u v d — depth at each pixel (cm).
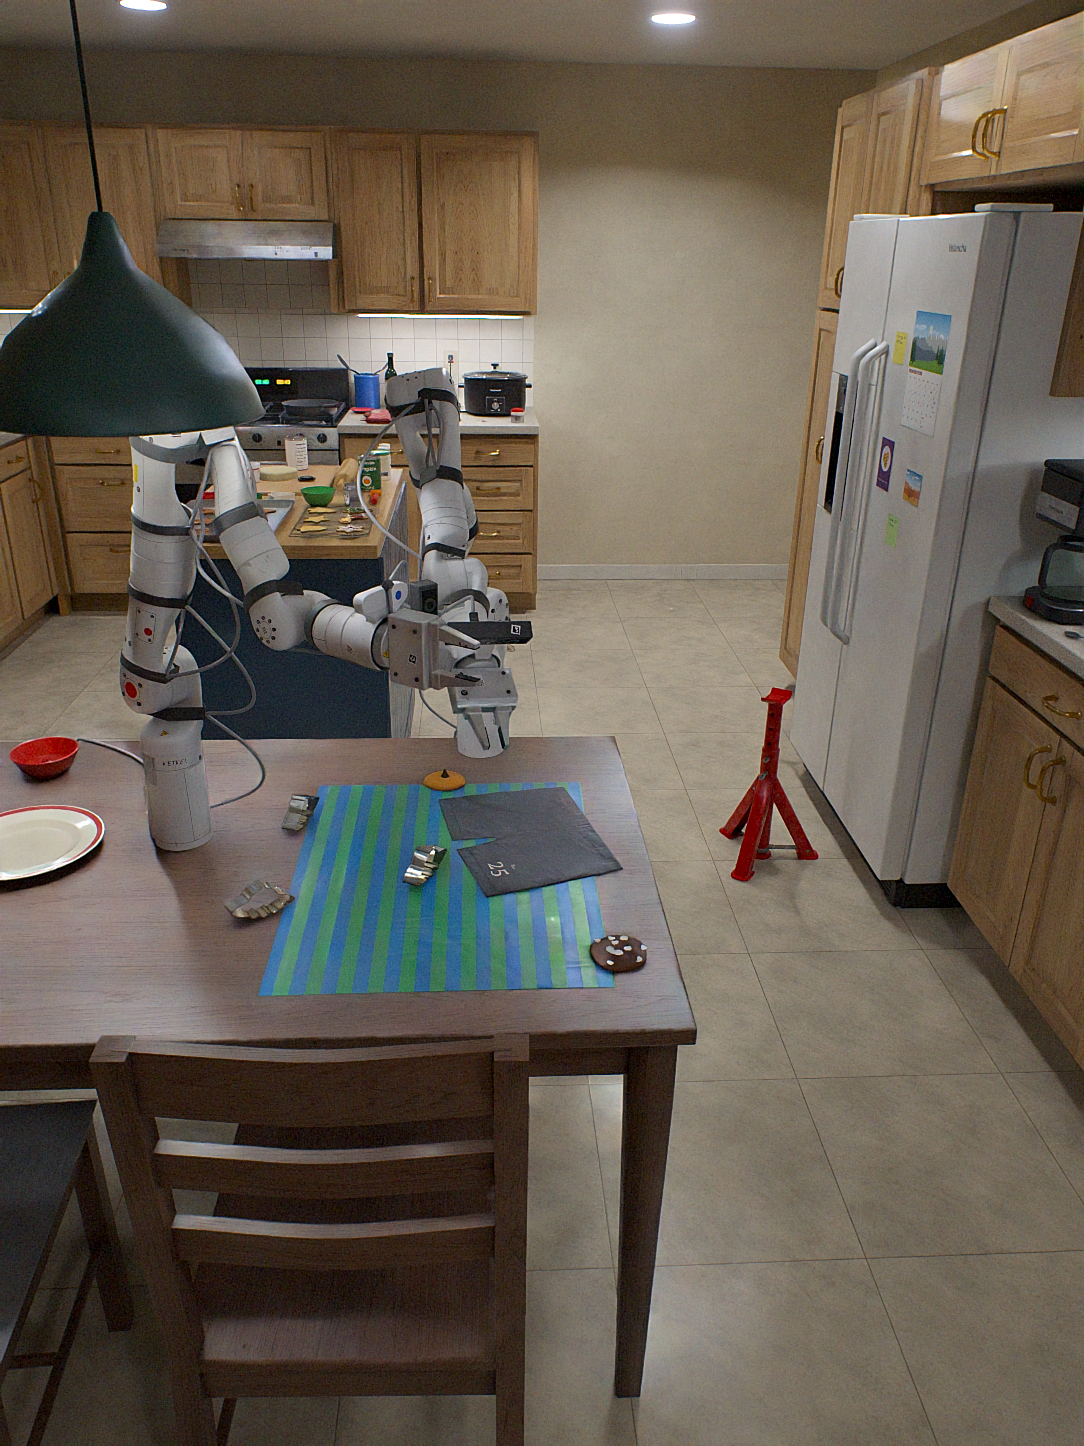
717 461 567.5
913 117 304.3
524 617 526.8
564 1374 173.0
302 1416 166.2
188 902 161.9
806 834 334.4
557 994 143.2
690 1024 138.0
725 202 518.2
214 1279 136.5
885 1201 205.4
